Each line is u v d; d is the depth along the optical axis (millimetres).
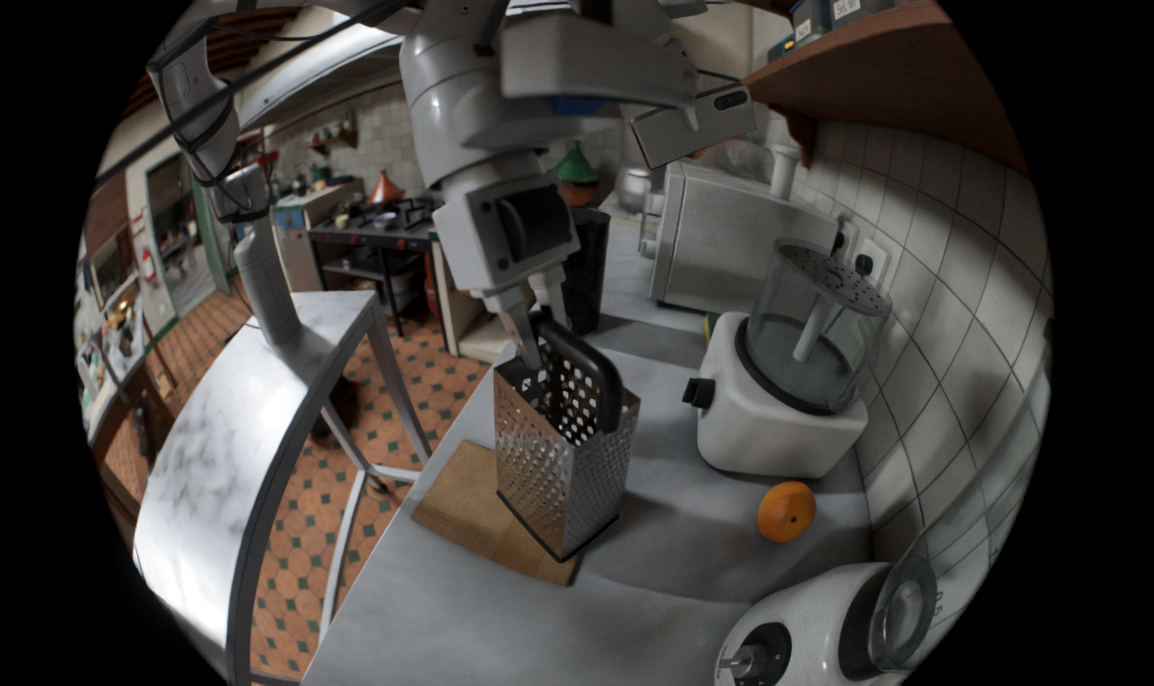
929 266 229
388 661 145
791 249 321
